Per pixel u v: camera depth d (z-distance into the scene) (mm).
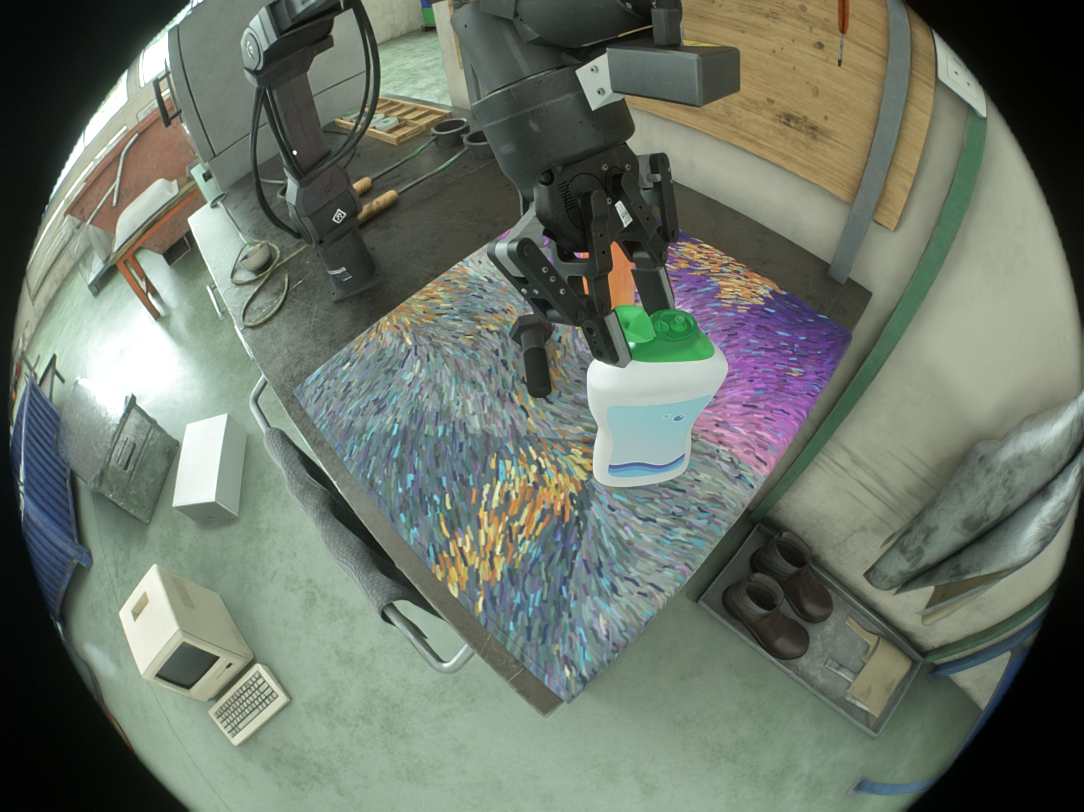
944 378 532
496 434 490
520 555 422
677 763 897
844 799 708
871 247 522
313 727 976
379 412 516
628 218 254
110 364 1870
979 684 676
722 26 429
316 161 460
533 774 914
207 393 1640
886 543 769
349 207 541
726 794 822
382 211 736
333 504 549
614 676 1046
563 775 909
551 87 178
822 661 975
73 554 1080
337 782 883
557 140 195
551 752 946
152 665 737
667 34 135
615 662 1065
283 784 852
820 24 325
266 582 1216
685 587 1152
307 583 1215
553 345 545
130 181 1644
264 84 300
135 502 1255
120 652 1009
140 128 1440
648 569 404
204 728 917
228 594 1191
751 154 577
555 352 540
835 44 334
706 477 446
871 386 672
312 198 492
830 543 1027
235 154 940
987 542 458
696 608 1119
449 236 674
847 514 913
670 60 136
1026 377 379
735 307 559
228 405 1593
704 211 670
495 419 500
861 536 912
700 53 130
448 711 1017
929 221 416
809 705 922
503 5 145
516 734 978
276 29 232
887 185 426
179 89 652
